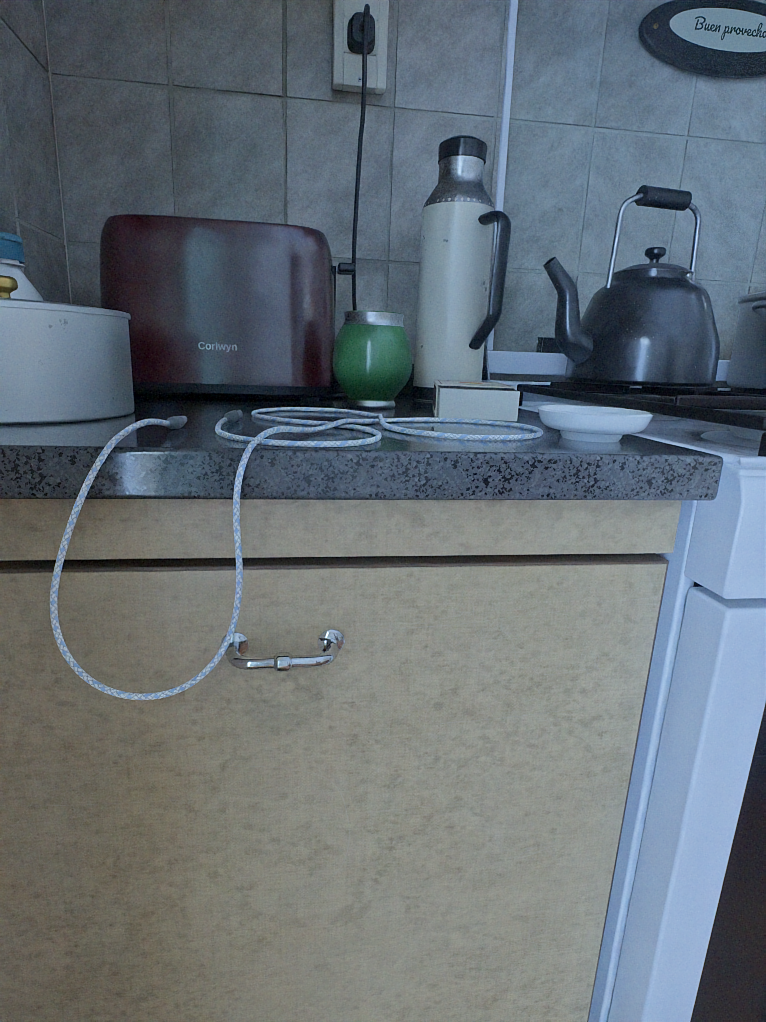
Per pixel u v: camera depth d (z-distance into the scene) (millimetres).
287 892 447
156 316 634
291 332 658
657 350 653
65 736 388
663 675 444
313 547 378
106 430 382
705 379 672
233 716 401
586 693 436
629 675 437
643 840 472
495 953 493
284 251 637
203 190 813
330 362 692
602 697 439
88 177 791
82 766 396
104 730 391
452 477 348
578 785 458
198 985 458
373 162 833
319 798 428
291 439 372
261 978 465
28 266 693
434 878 462
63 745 390
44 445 316
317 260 652
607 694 439
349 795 431
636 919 482
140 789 406
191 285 631
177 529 363
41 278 729
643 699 445
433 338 729
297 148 815
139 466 322
